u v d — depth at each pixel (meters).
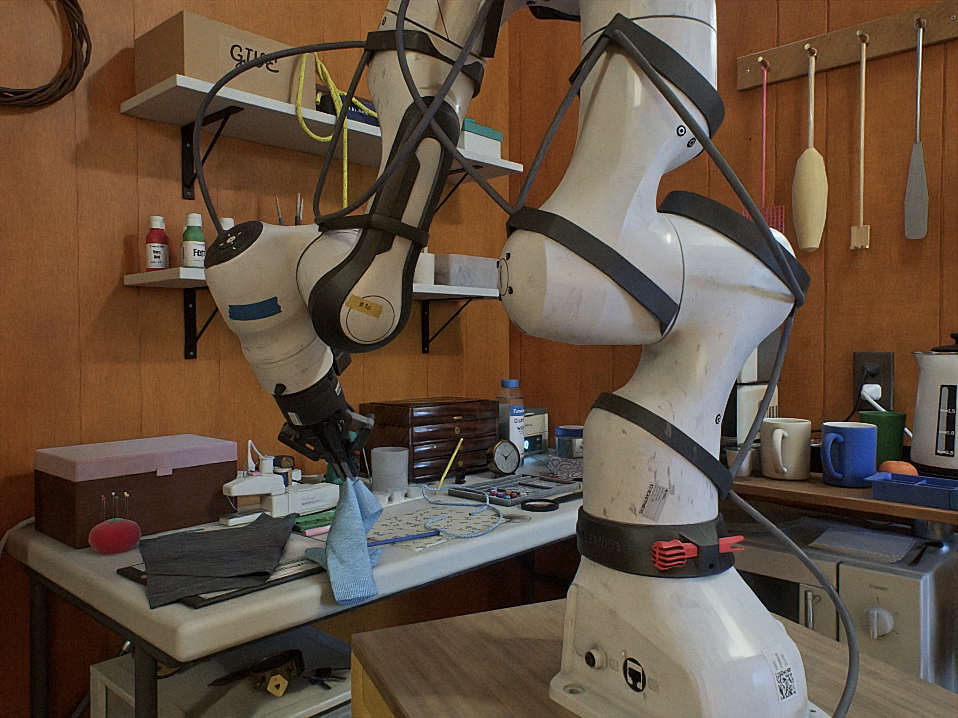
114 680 1.085
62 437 1.260
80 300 1.278
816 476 1.274
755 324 0.597
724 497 0.628
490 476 1.601
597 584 0.592
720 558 0.574
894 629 1.090
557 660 0.662
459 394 1.946
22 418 1.217
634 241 0.562
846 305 1.483
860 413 1.344
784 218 1.562
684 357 0.594
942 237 1.372
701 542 0.561
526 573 2.001
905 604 1.079
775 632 0.545
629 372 1.824
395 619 1.796
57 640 1.260
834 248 1.496
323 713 1.649
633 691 0.553
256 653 1.173
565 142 1.943
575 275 0.553
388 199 0.698
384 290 0.720
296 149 1.564
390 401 1.630
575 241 0.554
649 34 0.568
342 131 1.429
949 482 1.100
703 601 0.547
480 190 1.995
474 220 1.979
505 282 0.582
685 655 0.518
